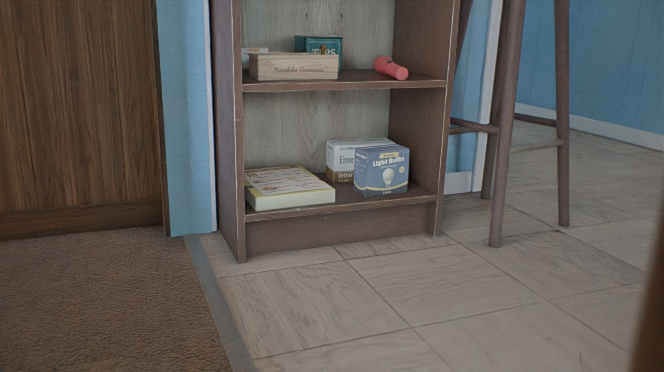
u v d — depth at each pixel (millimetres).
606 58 2668
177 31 1248
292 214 1256
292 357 904
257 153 1476
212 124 1335
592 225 1526
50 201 1343
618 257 1322
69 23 1254
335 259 1271
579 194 1797
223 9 1151
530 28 3122
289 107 1473
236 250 1240
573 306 1089
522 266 1260
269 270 1208
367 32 1495
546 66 3034
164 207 1348
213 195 1384
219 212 1404
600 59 2700
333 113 1523
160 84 1266
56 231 1356
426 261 1273
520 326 1013
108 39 1292
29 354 893
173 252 1285
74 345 920
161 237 1369
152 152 1399
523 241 1403
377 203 1330
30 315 1007
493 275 1212
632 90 2551
